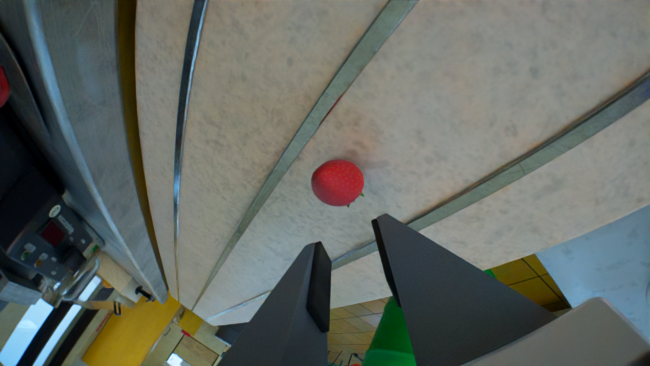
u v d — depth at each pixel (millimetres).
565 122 87
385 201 159
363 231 187
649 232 199
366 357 1346
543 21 69
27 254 217
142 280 697
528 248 135
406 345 1218
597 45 64
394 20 89
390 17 89
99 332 2468
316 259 82
